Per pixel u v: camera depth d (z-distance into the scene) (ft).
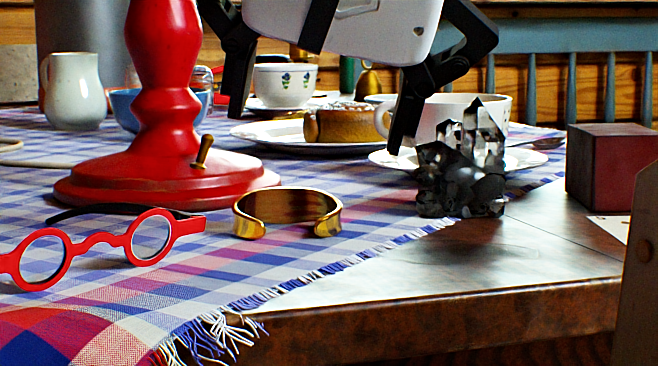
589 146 2.226
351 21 1.710
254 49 1.871
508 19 7.377
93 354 1.383
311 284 1.656
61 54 3.811
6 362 1.358
